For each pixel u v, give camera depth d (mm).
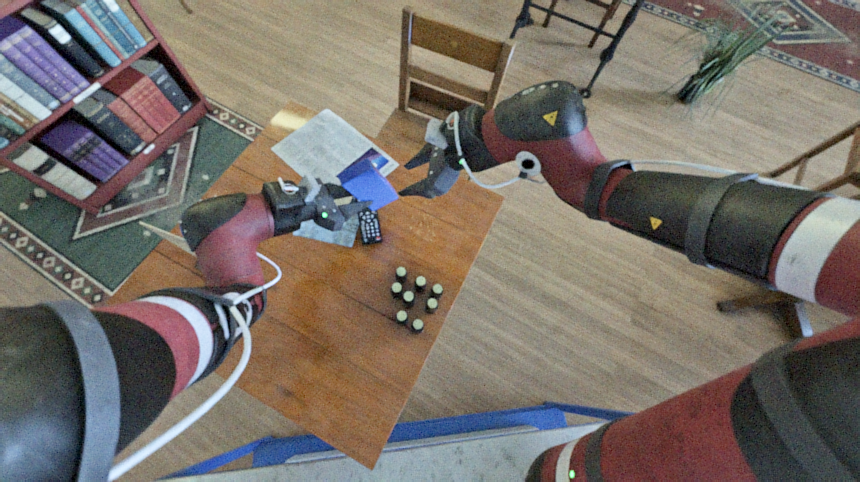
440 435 1180
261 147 919
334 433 659
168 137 1759
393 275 790
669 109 2038
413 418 1331
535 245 1647
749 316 1546
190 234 504
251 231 546
